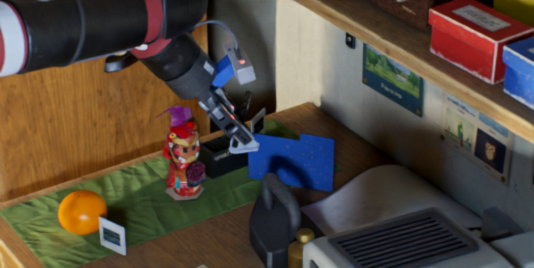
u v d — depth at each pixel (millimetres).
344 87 2307
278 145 2122
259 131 2286
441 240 1463
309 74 2396
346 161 2225
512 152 1958
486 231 1603
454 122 2054
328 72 2338
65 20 1514
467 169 2067
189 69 1834
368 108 2260
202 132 2400
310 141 2099
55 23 1504
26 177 2214
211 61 1868
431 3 1616
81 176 2281
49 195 2131
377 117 2244
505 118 1475
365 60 2219
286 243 1944
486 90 1514
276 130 2318
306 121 2348
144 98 2288
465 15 1555
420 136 2151
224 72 1879
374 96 2233
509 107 1477
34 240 2017
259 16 2492
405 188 2102
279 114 2372
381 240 1474
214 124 2793
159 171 2195
